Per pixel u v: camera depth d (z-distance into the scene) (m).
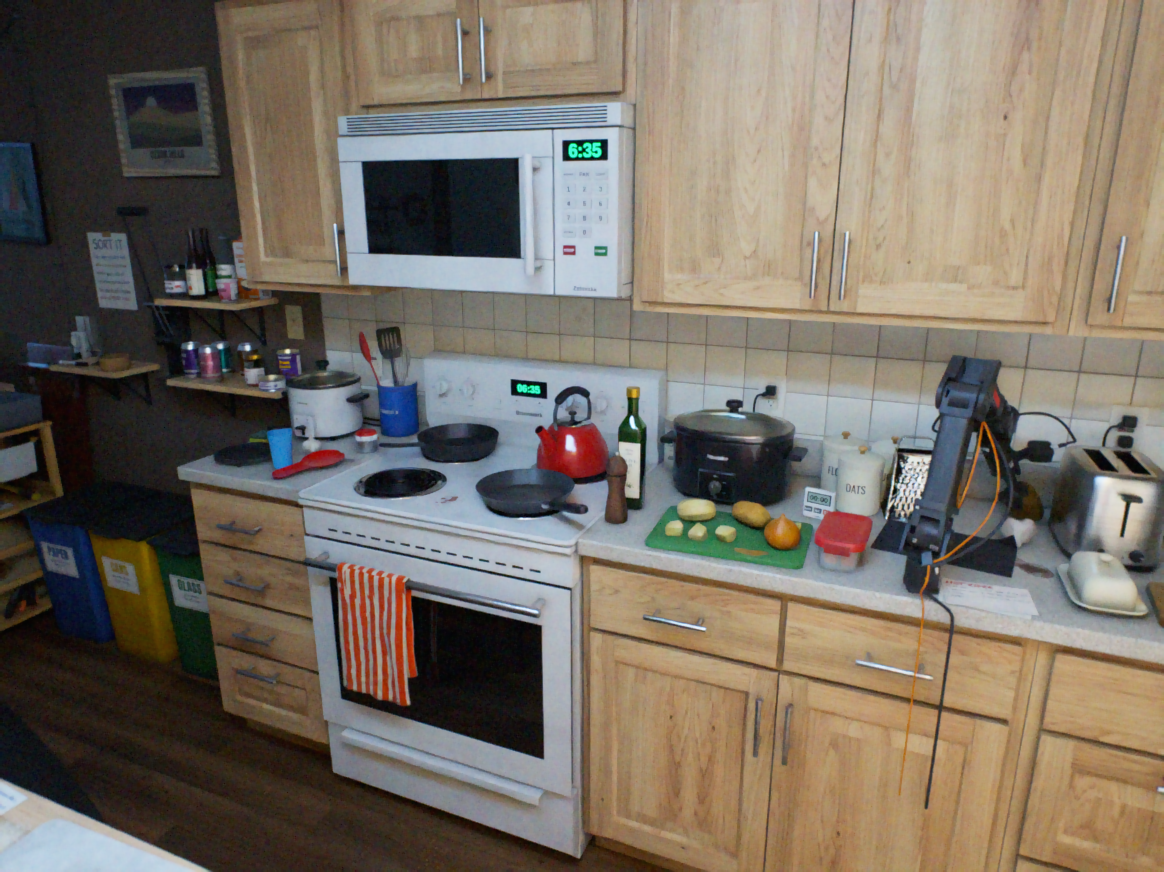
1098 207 1.494
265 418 2.925
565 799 1.958
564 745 1.899
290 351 2.747
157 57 2.690
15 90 3.004
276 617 2.250
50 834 0.935
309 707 2.294
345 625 2.000
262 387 2.630
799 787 1.715
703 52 1.685
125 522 2.867
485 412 2.425
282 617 2.240
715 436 1.886
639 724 1.842
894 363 2.000
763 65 1.645
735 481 1.899
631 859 2.070
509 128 1.835
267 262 2.310
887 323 1.696
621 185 1.778
